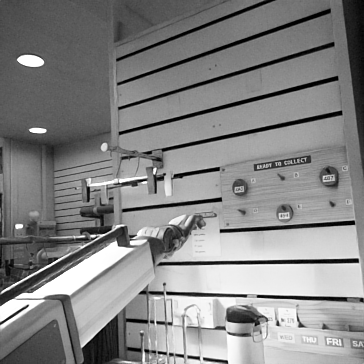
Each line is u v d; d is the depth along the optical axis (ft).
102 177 17.616
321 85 3.592
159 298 4.106
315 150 3.577
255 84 3.954
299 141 3.664
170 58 4.570
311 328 3.437
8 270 5.144
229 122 4.082
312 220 3.497
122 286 2.038
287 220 3.557
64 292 1.710
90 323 1.758
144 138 4.691
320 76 3.604
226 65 4.154
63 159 19.153
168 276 4.350
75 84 12.135
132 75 4.875
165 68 4.660
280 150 3.758
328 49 3.583
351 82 1.884
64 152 19.152
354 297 3.305
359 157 1.838
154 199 4.539
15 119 15.127
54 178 19.411
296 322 3.446
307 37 3.698
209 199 4.156
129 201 4.743
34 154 18.641
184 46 4.473
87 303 1.753
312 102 3.625
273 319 3.612
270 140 3.821
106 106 14.269
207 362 4.007
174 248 2.702
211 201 4.182
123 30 5.191
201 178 4.215
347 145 1.871
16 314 1.485
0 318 1.447
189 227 3.095
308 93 3.652
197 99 4.321
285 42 3.814
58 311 1.536
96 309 1.810
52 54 10.139
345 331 3.211
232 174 3.965
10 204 17.270
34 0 6.771
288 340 3.446
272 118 3.827
